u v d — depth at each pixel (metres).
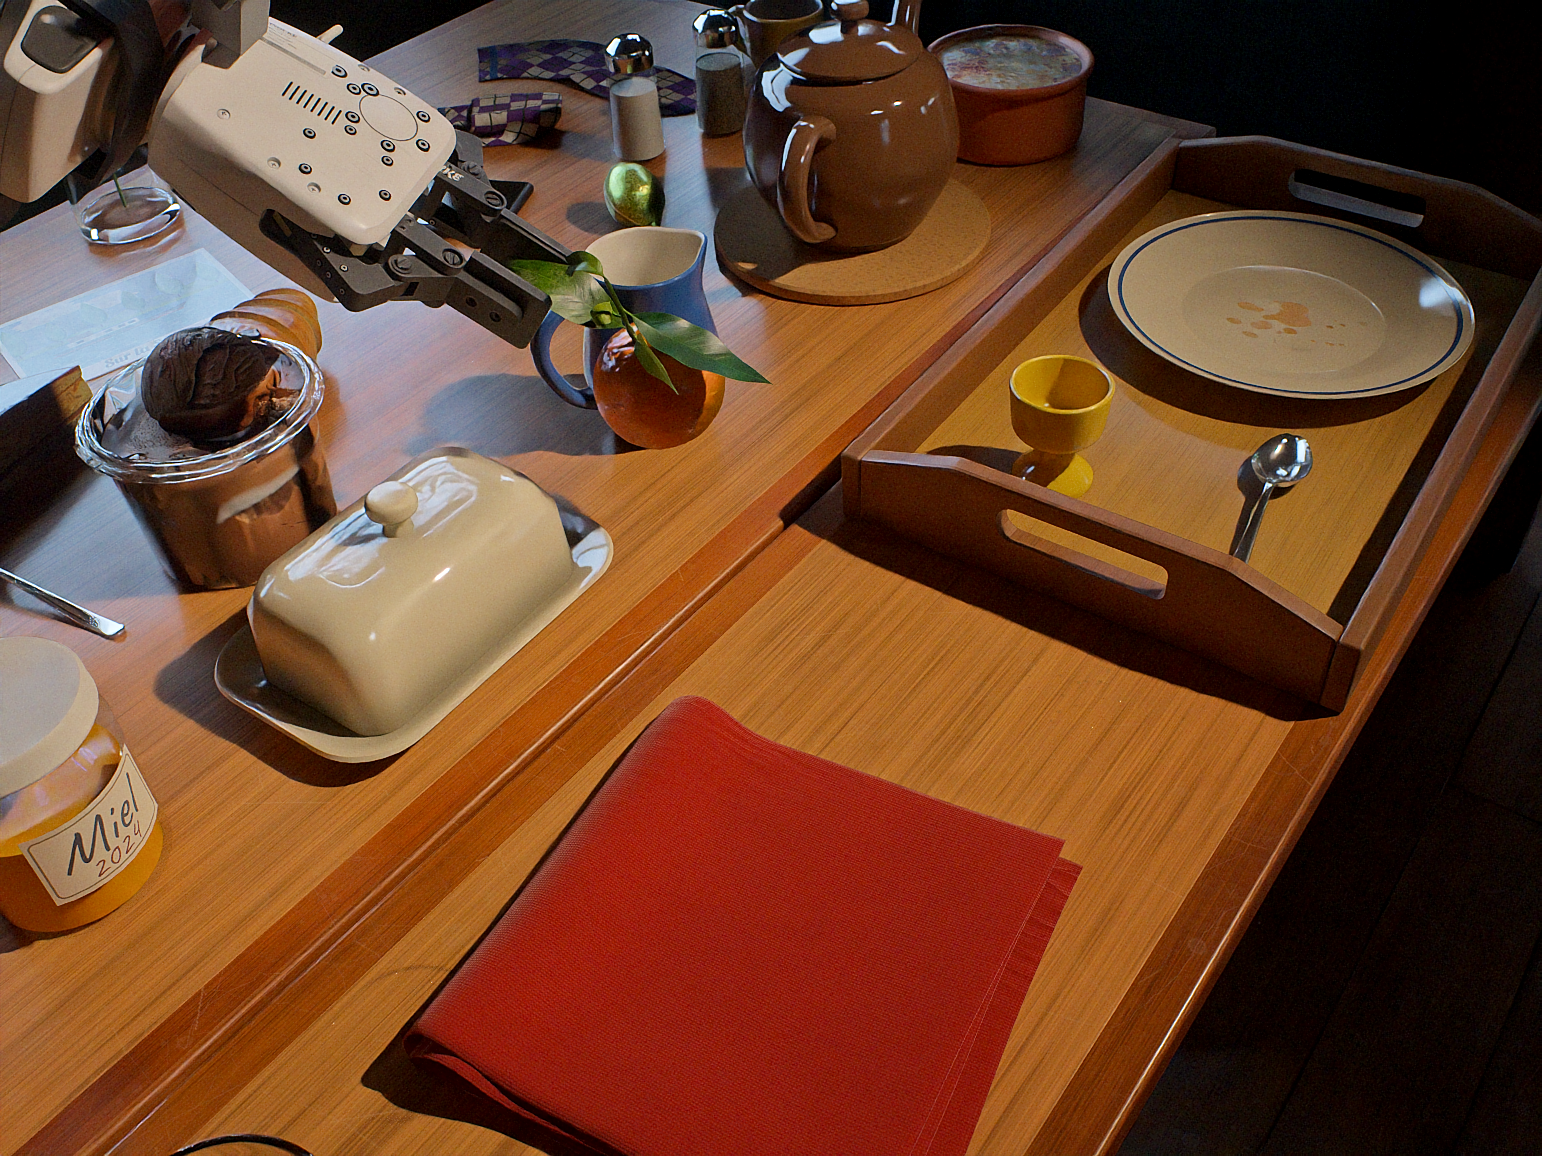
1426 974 1.335
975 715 0.619
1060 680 0.631
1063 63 0.994
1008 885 0.539
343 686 0.599
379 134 0.605
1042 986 0.520
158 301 0.910
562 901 0.532
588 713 0.631
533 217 0.970
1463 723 1.560
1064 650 0.645
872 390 0.801
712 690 0.636
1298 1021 1.307
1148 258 0.844
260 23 0.578
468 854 0.576
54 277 0.942
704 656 0.652
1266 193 0.904
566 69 1.148
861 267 0.881
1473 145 1.472
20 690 0.519
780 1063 0.493
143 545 0.730
